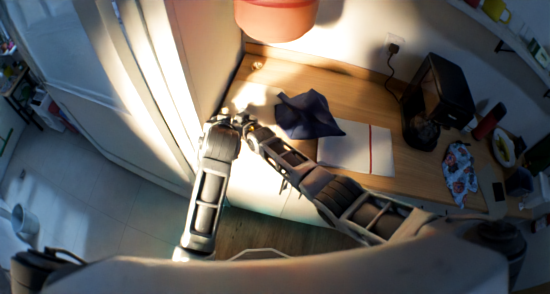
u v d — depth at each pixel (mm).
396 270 101
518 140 812
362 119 910
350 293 93
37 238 1354
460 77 645
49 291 71
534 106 623
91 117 1018
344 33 855
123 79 558
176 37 473
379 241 288
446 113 634
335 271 108
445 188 775
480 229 159
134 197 1637
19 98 1610
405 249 115
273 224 1594
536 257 777
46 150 1784
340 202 420
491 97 779
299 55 1006
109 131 1083
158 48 494
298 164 565
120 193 1643
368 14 742
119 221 1540
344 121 896
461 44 660
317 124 863
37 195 1550
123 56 489
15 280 89
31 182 1602
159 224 1557
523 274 873
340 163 812
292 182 564
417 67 862
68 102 939
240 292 98
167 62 532
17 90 1646
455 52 707
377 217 332
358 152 834
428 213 255
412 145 841
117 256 116
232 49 928
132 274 102
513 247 108
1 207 1199
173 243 1501
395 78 955
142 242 1484
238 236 1549
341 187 434
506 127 864
